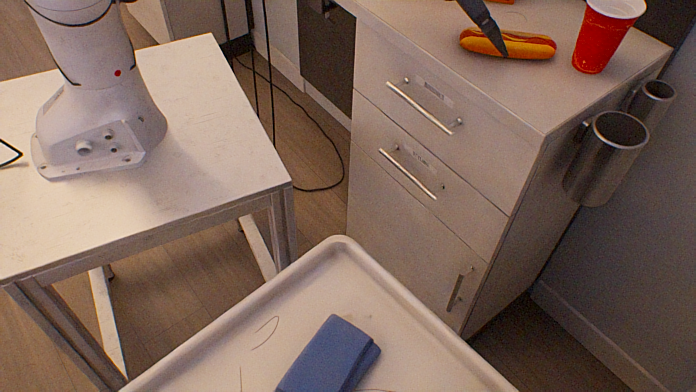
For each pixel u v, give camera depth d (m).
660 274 1.153
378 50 0.967
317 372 0.544
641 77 0.861
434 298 1.260
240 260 1.596
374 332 0.600
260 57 2.216
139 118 0.882
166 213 0.845
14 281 0.787
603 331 1.382
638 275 1.202
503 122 0.792
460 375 0.572
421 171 1.044
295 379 0.538
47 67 2.134
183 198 0.864
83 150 0.870
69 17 0.657
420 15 0.919
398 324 0.607
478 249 1.016
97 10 0.669
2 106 0.987
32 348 1.410
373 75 1.017
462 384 0.566
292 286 0.631
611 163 0.778
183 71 1.067
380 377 0.568
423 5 0.939
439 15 0.921
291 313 0.611
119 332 1.321
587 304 1.381
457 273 1.120
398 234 1.250
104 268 1.431
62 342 0.934
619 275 1.246
